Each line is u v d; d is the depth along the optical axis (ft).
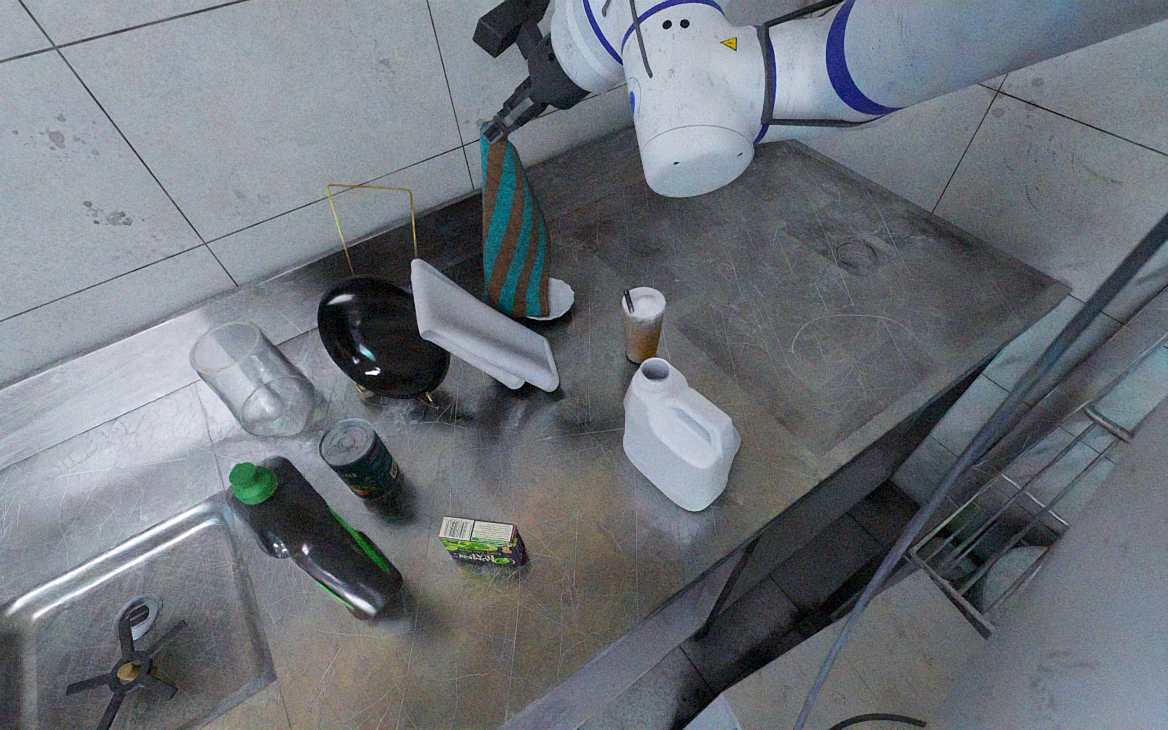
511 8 1.913
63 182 2.045
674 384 2.041
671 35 1.523
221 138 2.239
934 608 2.077
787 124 1.589
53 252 2.168
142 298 2.464
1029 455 3.785
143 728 1.966
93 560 2.266
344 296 2.486
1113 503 0.380
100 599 2.259
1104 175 2.719
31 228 2.081
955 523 4.664
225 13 1.996
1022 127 2.908
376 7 2.248
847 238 3.246
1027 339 3.419
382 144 2.624
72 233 2.163
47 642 2.166
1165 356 2.864
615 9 1.671
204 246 2.468
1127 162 2.623
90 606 2.244
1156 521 0.328
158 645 2.046
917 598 2.102
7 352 2.302
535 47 1.973
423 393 2.634
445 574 2.150
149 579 2.300
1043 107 2.792
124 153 2.092
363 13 2.236
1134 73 2.459
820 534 4.815
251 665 2.076
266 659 1.996
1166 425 0.344
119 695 1.949
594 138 3.321
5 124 1.860
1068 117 2.727
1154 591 0.324
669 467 2.120
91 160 2.050
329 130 2.450
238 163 2.331
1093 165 2.736
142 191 2.204
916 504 4.937
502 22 1.854
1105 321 3.017
